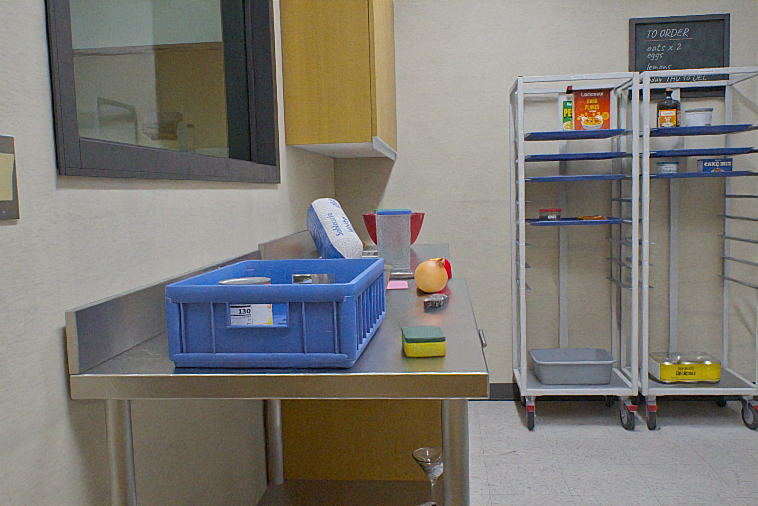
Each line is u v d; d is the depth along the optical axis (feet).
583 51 11.837
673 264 11.893
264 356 3.474
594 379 11.127
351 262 4.676
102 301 3.745
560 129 11.859
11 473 3.084
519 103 10.552
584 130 10.550
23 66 3.237
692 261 11.992
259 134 7.939
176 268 5.032
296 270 4.730
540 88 11.788
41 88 3.379
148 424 4.506
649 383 11.117
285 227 8.523
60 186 3.528
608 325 12.227
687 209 11.920
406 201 12.355
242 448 6.551
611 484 8.887
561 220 11.837
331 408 7.226
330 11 8.391
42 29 3.398
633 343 10.727
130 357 3.836
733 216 11.119
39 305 3.324
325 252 7.239
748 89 11.648
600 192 12.028
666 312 12.113
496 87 12.027
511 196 11.998
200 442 5.444
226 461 6.071
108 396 3.484
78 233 3.693
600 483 8.927
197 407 5.395
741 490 8.604
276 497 6.686
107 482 3.949
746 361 12.064
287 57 8.490
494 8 11.907
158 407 4.667
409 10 12.043
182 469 5.065
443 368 3.400
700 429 10.768
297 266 4.727
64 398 3.524
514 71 11.974
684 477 9.033
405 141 12.258
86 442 3.729
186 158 5.167
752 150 10.600
